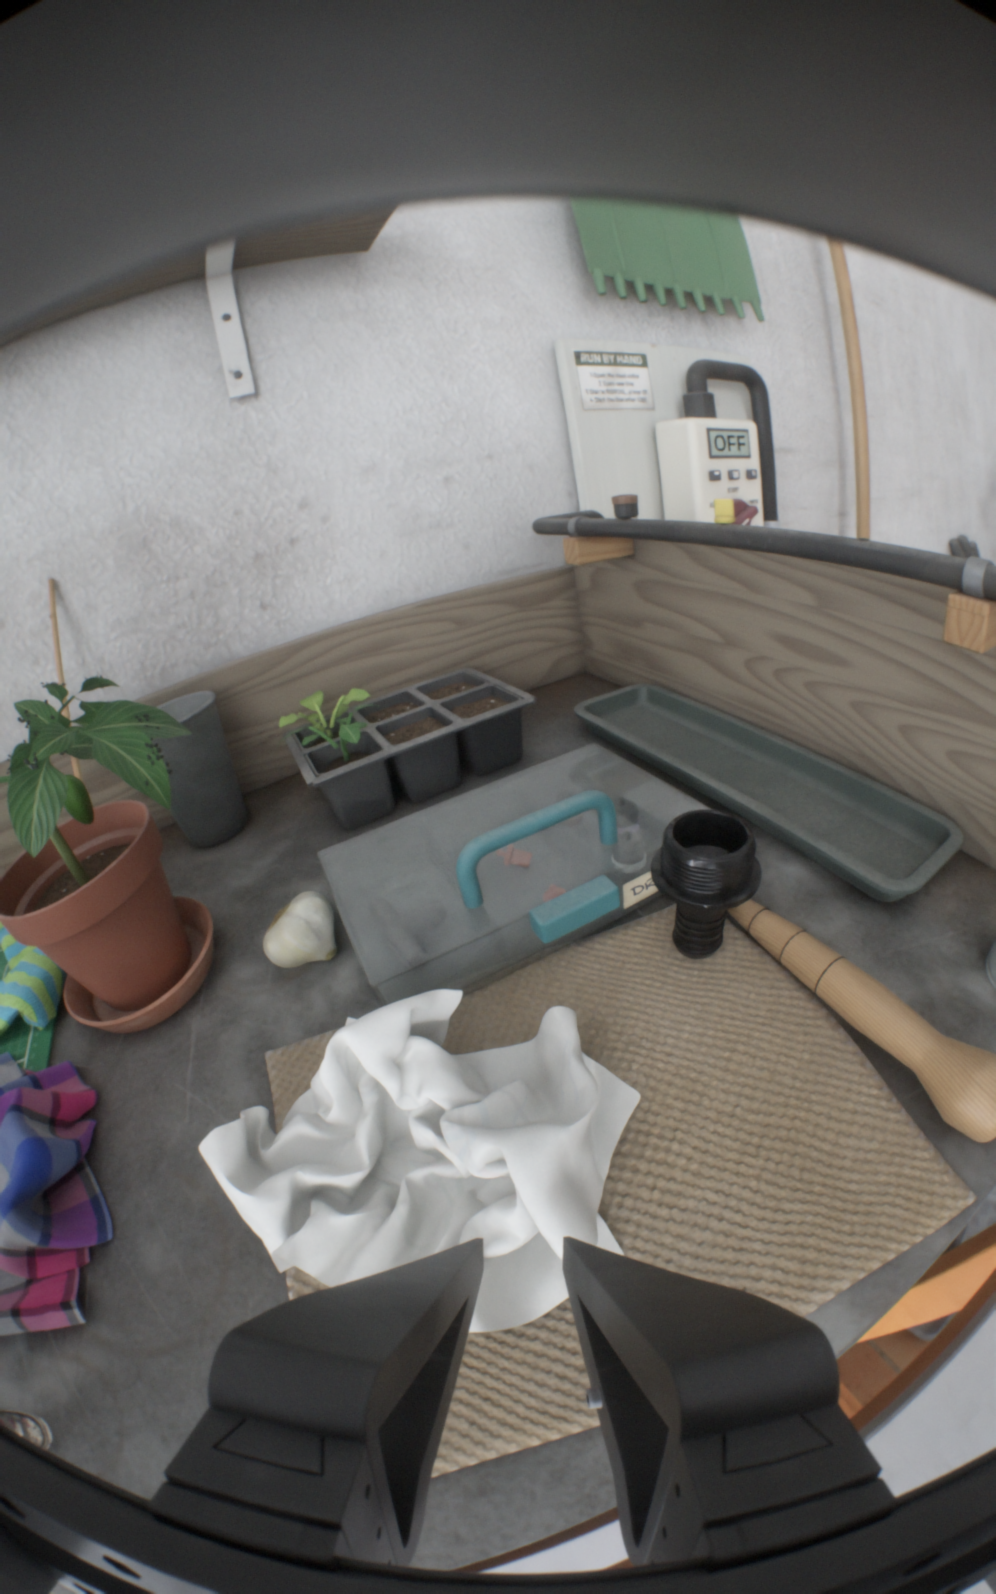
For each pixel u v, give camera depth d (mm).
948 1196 135
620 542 452
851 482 737
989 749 244
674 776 406
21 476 318
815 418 649
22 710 190
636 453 544
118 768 199
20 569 354
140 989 277
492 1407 114
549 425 513
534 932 267
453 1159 178
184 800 409
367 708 496
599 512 561
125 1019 259
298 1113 198
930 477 831
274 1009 282
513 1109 180
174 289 298
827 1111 182
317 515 463
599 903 263
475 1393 119
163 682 464
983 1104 140
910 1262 122
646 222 387
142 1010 263
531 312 441
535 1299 142
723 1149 182
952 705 258
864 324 598
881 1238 133
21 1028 278
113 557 393
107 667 431
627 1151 190
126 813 309
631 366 490
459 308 413
